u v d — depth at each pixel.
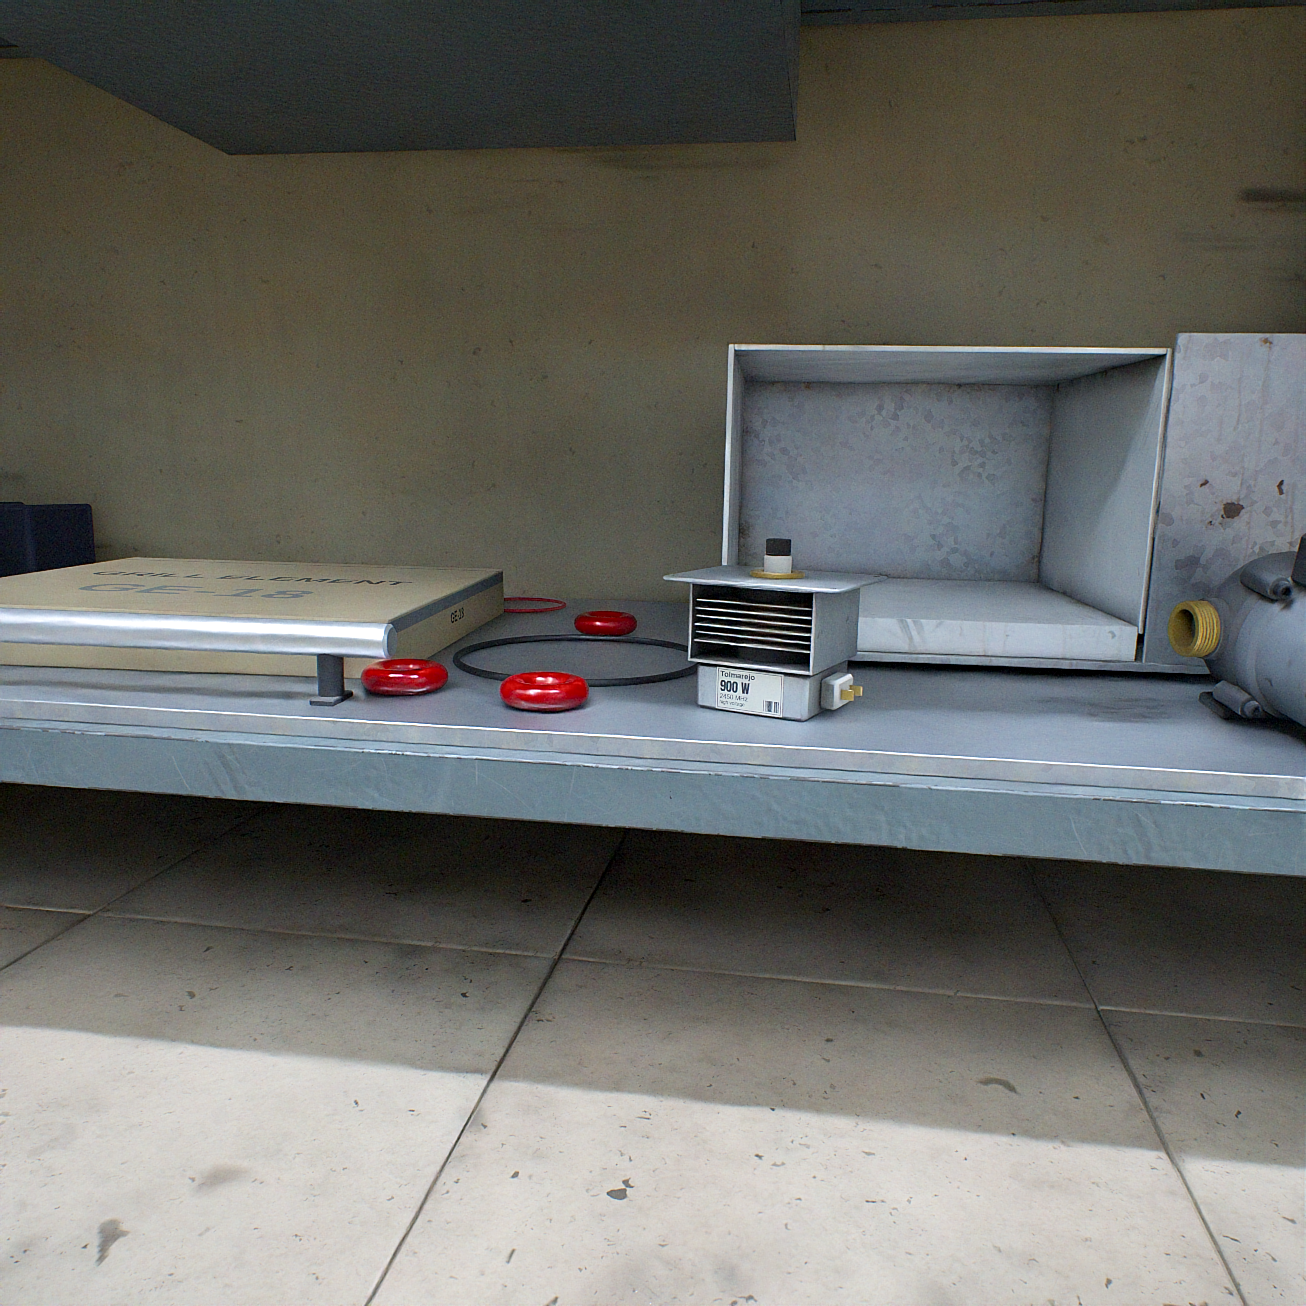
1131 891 0.976
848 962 0.825
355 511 1.240
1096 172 1.056
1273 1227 0.545
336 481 1.237
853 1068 0.681
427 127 0.999
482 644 0.838
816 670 0.618
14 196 1.237
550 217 1.146
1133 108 1.041
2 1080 0.649
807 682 0.621
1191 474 0.736
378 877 0.973
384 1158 0.585
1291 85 1.017
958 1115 0.634
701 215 1.122
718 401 1.153
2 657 0.741
